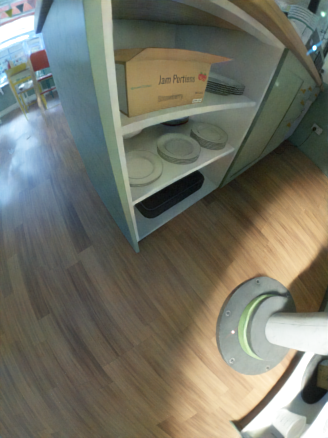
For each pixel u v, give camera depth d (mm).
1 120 1715
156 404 398
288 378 382
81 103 212
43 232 777
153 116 259
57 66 229
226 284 713
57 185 954
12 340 445
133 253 769
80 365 466
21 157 1114
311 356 386
